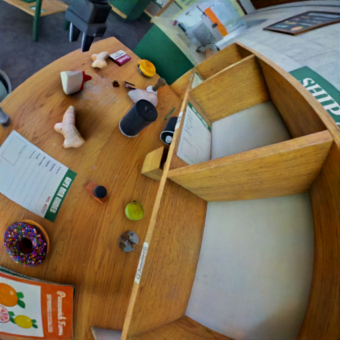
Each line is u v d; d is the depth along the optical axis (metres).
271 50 0.376
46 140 0.216
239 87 0.298
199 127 0.357
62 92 0.248
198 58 0.804
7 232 0.099
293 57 0.259
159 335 0.103
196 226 0.258
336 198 0.058
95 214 0.281
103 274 0.245
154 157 0.387
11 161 0.146
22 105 0.163
